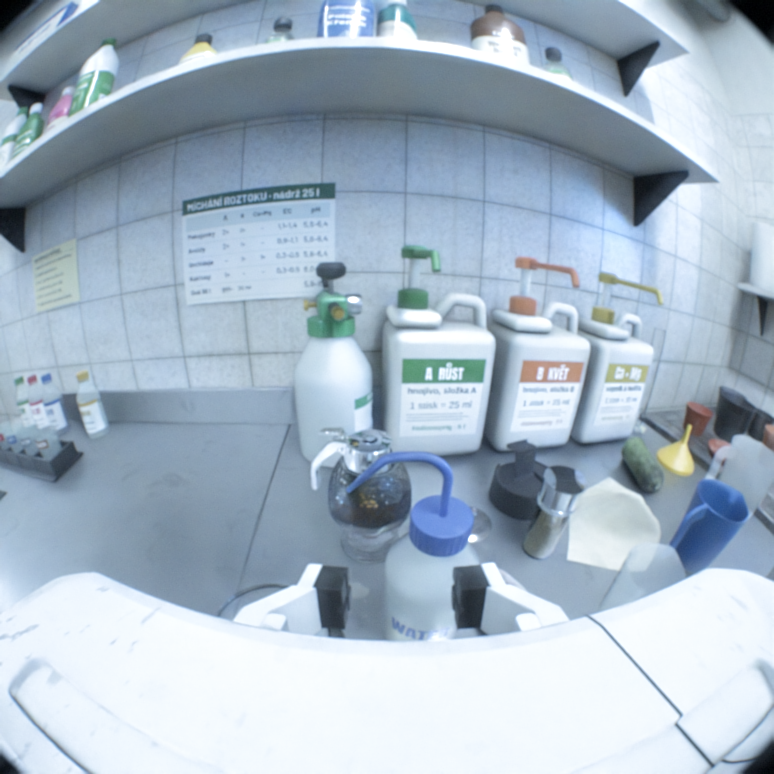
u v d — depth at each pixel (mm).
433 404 495
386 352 496
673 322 634
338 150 461
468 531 186
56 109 216
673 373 698
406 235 534
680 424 649
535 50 359
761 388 563
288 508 419
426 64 268
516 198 512
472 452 544
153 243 487
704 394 747
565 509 291
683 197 490
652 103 381
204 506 404
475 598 84
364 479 201
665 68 305
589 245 552
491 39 288
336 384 452
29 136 210
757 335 566
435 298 583
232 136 425
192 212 473
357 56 253
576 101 278
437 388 485
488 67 254
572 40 330
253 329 579
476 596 84
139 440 546
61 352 539
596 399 523
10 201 283
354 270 553
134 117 273
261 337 586
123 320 537
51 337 519
